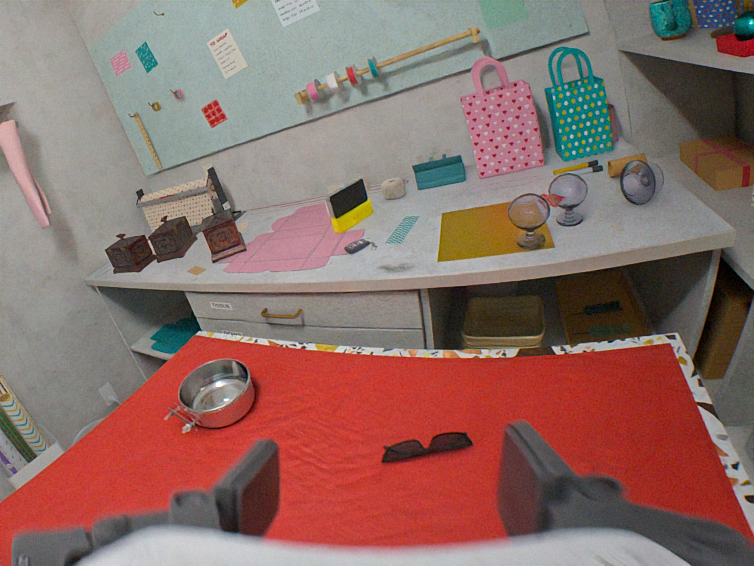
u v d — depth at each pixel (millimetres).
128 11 1594
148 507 493
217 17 1281
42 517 530
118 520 71
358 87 1028
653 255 206
